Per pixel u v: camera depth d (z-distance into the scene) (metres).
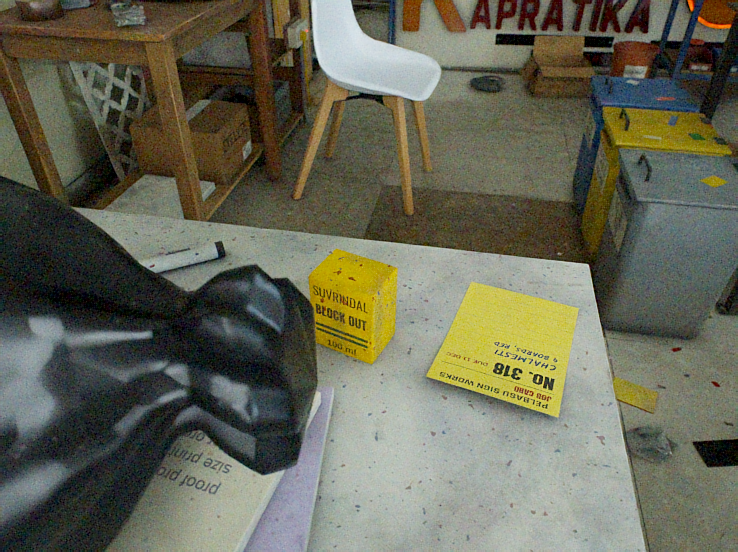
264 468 0.285
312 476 0.380
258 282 0.268
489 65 3.609
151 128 1.983
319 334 0.490
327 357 0.486
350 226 2.131
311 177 2.448
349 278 0.452
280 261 0.598
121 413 0.255
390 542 0.356
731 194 1.406
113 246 0.279
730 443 1.352
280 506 0.363
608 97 1.952
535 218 2.178
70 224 0.277
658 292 1.556
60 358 0.244
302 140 2.757
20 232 0.271
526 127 2.887
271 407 0.258
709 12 3.271
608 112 1.842
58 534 0.251
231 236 0.637
